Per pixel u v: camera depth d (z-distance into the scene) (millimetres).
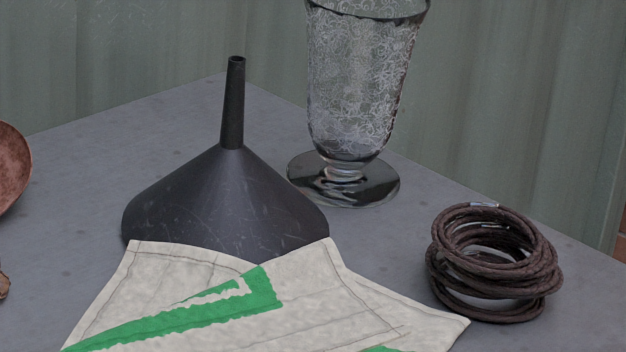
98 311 730
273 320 732
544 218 1792
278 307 743
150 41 1045
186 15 1066
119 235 813
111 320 723
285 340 715
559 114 1715
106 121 962
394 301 766
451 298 771
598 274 824
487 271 735
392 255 823
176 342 700
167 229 781
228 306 732
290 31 1196
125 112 979
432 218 872
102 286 758
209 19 1090
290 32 1196
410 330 733
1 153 851
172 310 716
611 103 1799
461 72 1445
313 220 817
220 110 998
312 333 724
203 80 1048
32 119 979
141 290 754
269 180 800
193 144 940
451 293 788
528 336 752
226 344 706
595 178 1869
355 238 838
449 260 768
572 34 1659
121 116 972
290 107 1015
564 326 765
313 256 777
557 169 1753
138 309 736
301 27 1192
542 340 749
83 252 791
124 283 759
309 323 733
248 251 772
